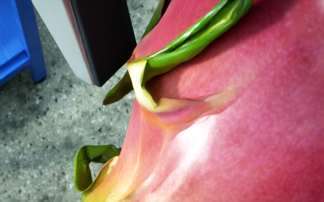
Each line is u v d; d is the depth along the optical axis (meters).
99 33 0.125
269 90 0.095
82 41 0.124
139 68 0.109
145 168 0.113
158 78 0.107
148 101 0.102
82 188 0.137
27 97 1.232
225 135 0.098
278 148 0.094
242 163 0.096
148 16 1.290
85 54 0.126
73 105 1.232
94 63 0.126
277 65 0.094
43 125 1.219
